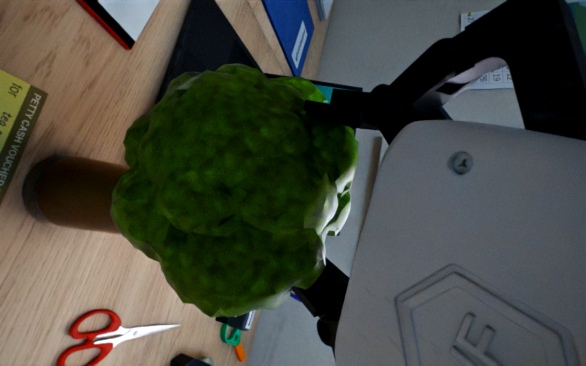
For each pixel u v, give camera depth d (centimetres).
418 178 7.3
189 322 50.7
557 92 6.6
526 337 5.5
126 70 35.4
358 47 101.1
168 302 45.6
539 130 6.9
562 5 6.7
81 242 32.4
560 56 6.5
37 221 28.3
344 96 12.3
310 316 73.9
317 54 99.3
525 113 7.1
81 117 31.1
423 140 7.2
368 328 8.9
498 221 5.8
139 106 37.5
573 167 5.0
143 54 37.3
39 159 28.0
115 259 36.4
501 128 6.5
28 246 27.8
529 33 7.0
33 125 27.2
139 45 36.7
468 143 6.4
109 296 36.1
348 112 11.0
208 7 45.3
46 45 27.6
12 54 25.4
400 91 9.8
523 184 5.5
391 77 92.1
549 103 6.7
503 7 7.4
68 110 29.9
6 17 24.8
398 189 7.8
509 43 7.3
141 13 35.4
